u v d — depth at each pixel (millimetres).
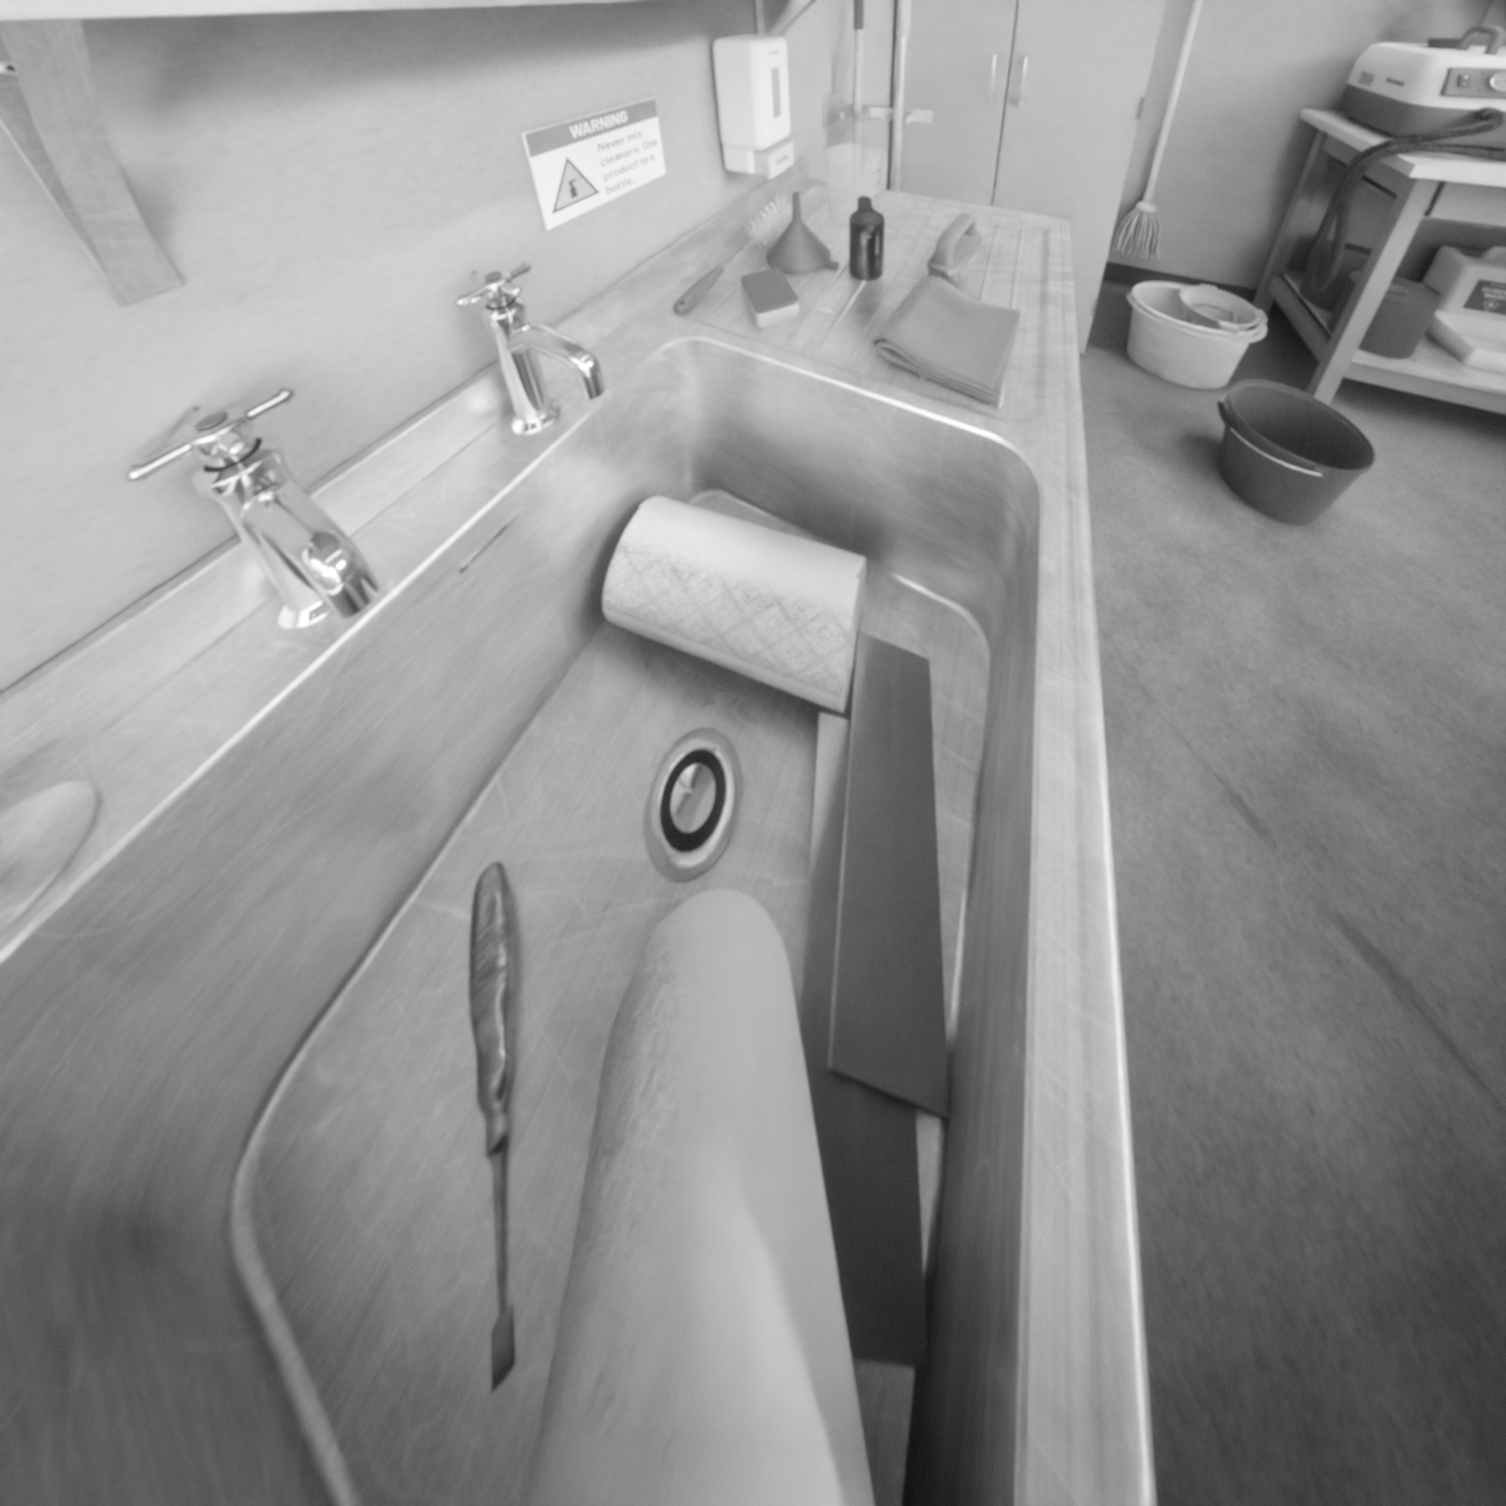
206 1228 283
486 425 508
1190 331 1591
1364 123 1570
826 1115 307
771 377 606
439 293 463
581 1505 153
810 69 1138
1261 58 1774
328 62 368
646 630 517
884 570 621
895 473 565
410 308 442
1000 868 316
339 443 407
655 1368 169
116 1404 205
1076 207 1636
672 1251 194
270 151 346
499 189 502
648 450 619
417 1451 249
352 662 350
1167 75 1913
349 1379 262
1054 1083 201
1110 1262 172
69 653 292
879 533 608
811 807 443
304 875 336
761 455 662
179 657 329
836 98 1295
